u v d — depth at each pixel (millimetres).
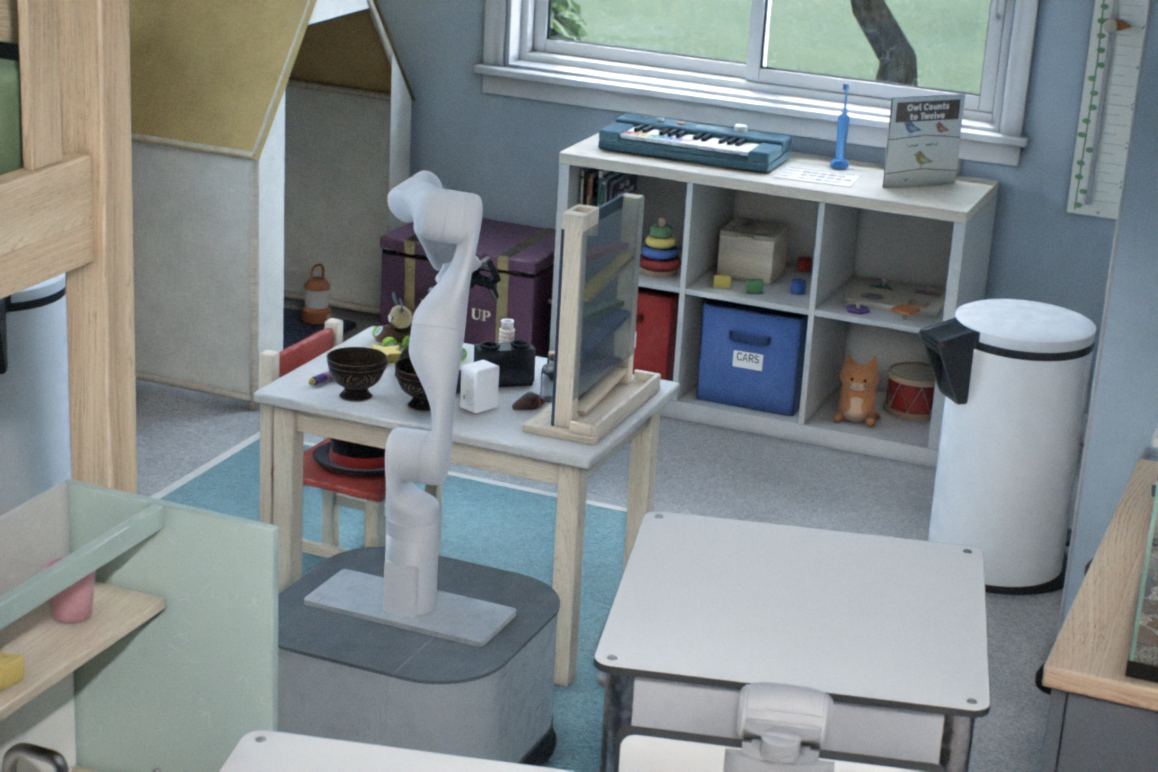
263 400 4128
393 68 5833
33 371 4458
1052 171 5390
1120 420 4110
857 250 5623
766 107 5591
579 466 3900
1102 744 2590
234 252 5342
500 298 5665
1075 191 5370
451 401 3590
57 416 4549
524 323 5660
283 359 4283
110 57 2565
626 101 5769
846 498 5102
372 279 6194
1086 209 5372
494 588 3805
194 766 2650
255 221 5284
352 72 5972
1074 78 5300
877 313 5331
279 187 5353
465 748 3520
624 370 4225
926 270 5566
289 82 6096
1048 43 5300
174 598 2584
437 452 3561
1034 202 5431
